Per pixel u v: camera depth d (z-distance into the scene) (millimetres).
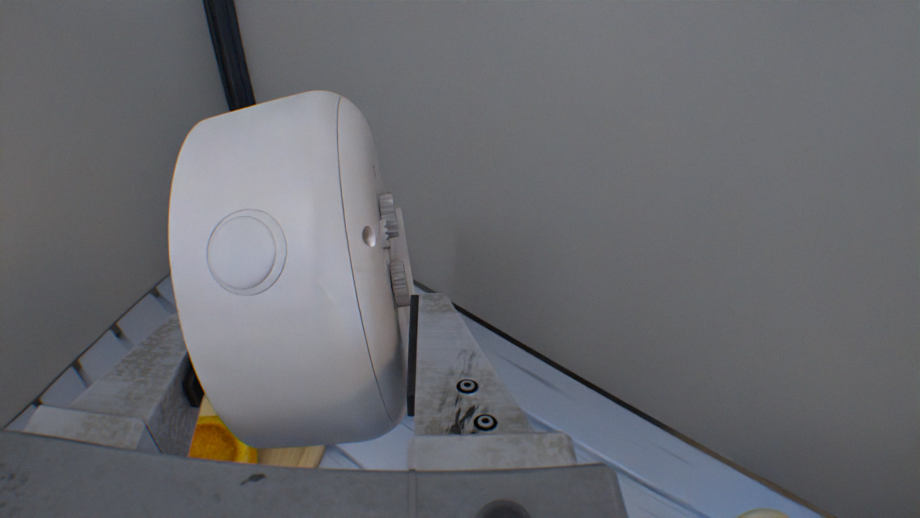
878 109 178
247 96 462
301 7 353
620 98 259
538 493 59
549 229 352
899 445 268
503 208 366
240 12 399
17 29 267
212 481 58
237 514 54
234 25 407
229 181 101
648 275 324
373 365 106
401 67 337
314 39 368
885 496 300
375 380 108
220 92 454
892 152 184
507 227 376
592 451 399
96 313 431
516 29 269
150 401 89
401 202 435
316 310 98
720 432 374
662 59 231
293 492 58
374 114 383
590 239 335
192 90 425
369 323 104
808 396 297
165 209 460
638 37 231
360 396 107
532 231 363
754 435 352
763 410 331
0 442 57
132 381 94
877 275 221
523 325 442
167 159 437
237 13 402
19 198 319
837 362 267
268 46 406
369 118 390
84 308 416
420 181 402
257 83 452
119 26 332
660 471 385
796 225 238
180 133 436
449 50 305
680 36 218
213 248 97
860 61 172
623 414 418
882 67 167
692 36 215
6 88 278
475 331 468
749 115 221
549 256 369
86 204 378
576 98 275
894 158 184
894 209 197
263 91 454
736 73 212
